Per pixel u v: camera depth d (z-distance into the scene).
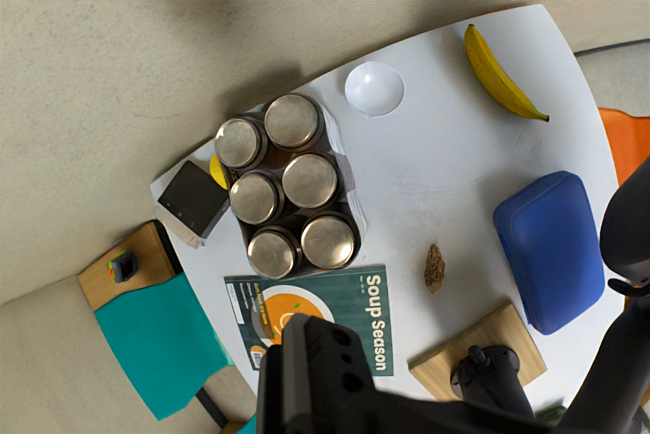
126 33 0.145
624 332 0.113
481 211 0.329
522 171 0.299
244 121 0.275
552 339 0.318
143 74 0.208
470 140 0.315
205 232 0.400
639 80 0.492
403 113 0.334
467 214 0.335
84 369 0.971
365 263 0.390
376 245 0.380
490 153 0.310
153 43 0.175
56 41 0.103
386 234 0.373
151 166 0.447
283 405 0.053
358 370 0.059
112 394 1.045
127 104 0.239
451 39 0.290
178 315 0.772
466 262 0.347
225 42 0.225
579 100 0.242
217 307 0.486
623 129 0.369
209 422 1.526
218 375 1.559
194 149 0.479
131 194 0.530
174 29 0.172
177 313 0.771
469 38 0.258
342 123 0.360
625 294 0.107
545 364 0.327
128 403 1.102
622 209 0.111
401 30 0.316
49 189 0.283
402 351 0.400
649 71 0.423
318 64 0.355
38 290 0.902
